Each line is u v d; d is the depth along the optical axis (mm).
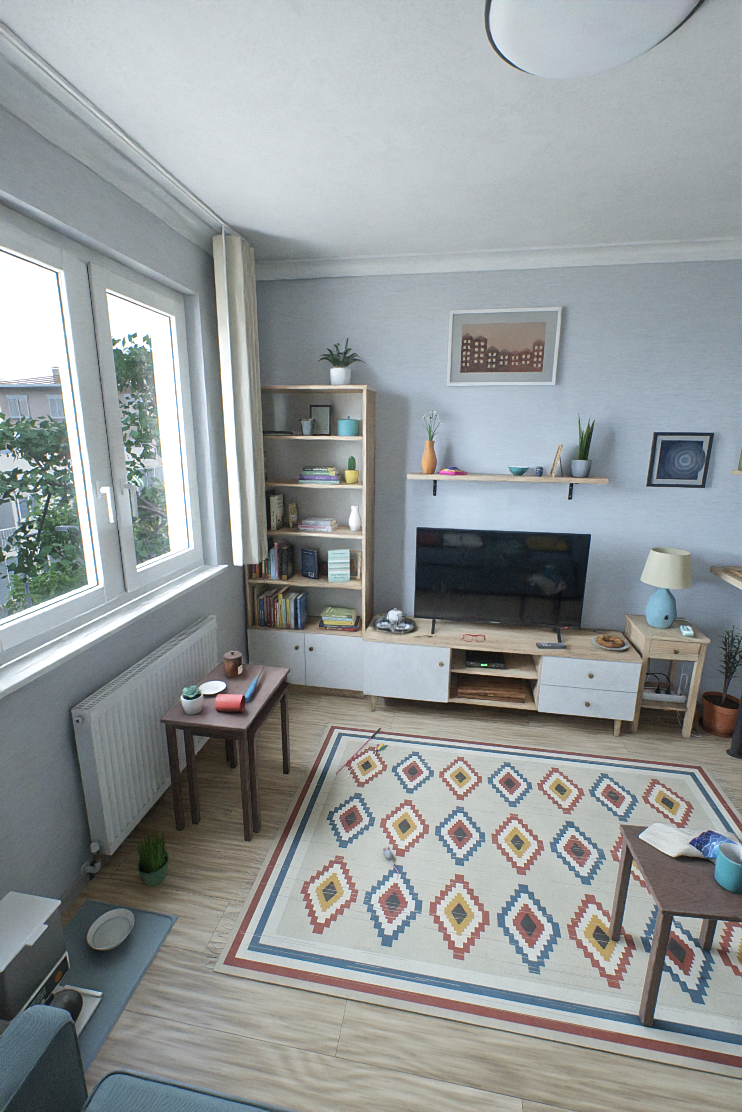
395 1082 1296
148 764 2037
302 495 3186
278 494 3033
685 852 1460
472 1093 1276
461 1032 1406
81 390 1796
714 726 2818
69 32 1222
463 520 3057
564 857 1986
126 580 2101
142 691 1979
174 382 2414
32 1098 835
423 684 2859
